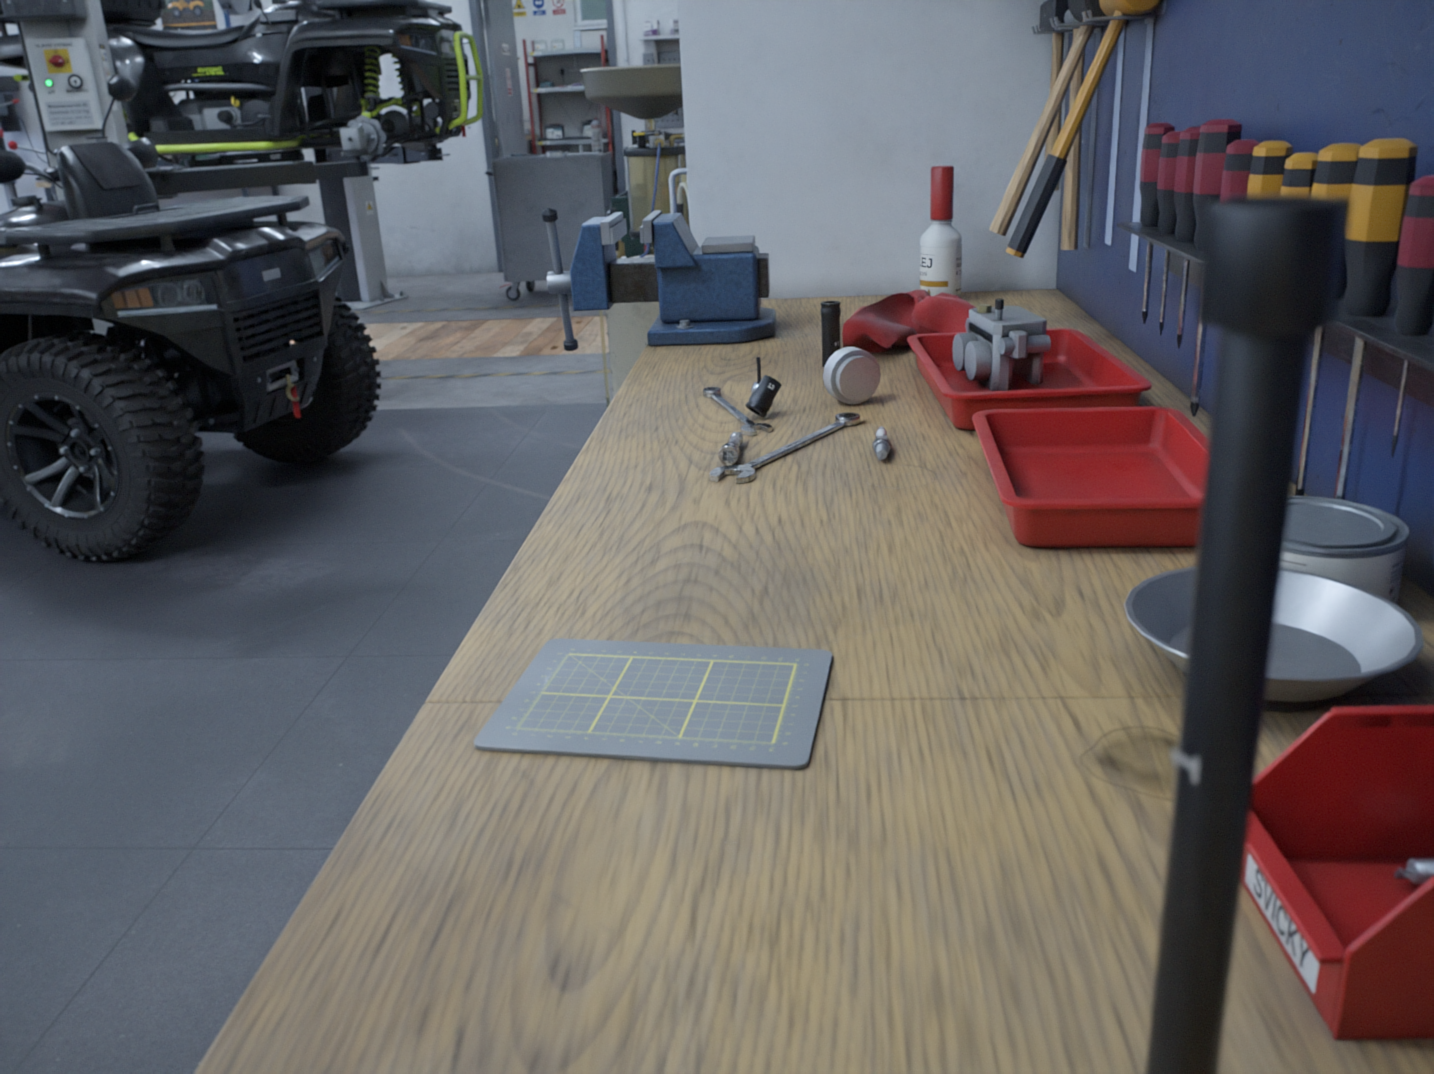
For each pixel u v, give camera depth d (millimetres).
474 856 544
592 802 581
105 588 3394
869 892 506
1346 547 714
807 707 654
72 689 2801
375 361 4400
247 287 3631
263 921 1965
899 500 976
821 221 1886
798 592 809
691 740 626
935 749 612
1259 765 583
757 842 544
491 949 484
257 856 2137
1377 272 725
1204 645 239
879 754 610
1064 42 1771
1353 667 645
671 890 514
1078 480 990
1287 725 617
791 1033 433
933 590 801
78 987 1836
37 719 2668
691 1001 451
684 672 700
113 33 6007
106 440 3383
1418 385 734
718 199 1886
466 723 660
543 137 12327
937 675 687
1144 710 639
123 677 2848
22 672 2901
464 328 7016
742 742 622
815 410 1258
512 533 3663
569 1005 452
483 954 481
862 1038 429
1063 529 850
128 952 1908
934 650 717
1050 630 735
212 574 3458
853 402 1272
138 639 3051
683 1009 447
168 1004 1792
